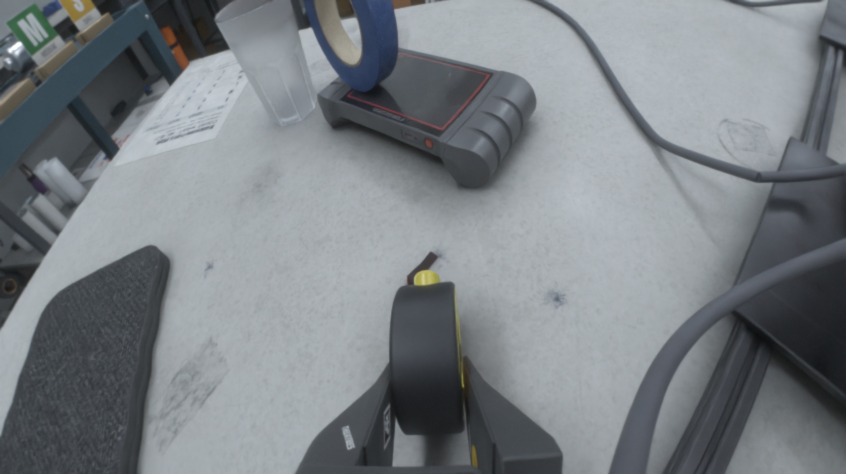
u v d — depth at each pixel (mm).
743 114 290
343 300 245
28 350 245
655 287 210
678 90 324
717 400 148
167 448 197
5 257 1380
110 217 365
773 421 150
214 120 447
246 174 356
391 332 150
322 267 265
